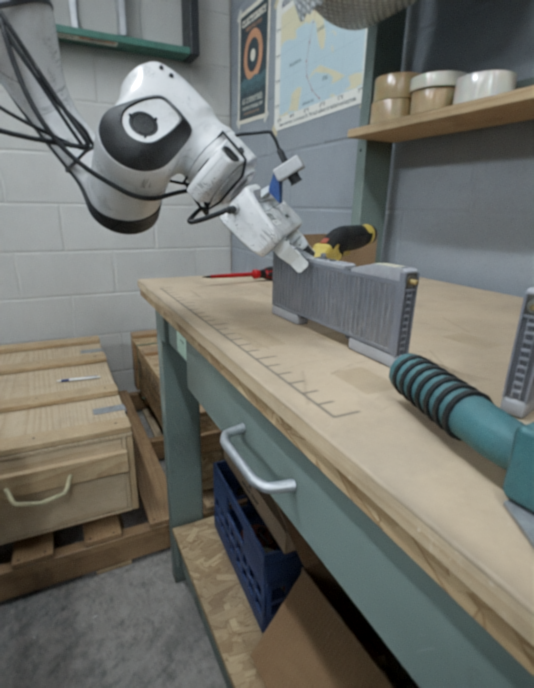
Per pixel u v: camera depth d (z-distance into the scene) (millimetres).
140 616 1101
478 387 409
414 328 606
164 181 519
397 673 730
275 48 1599
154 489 1405
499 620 203
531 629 184
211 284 915
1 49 487
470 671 234
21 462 1074
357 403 372
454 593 227
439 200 1021
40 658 995
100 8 1697
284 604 685
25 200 1778
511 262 880
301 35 1437
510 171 859
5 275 1828
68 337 2017
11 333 1905
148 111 480
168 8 1796
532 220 832
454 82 809
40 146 1746
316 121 1425
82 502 1178
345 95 1275
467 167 944
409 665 281
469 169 940
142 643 1033
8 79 516
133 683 947
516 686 209
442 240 1028
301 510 394
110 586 1186
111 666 981
